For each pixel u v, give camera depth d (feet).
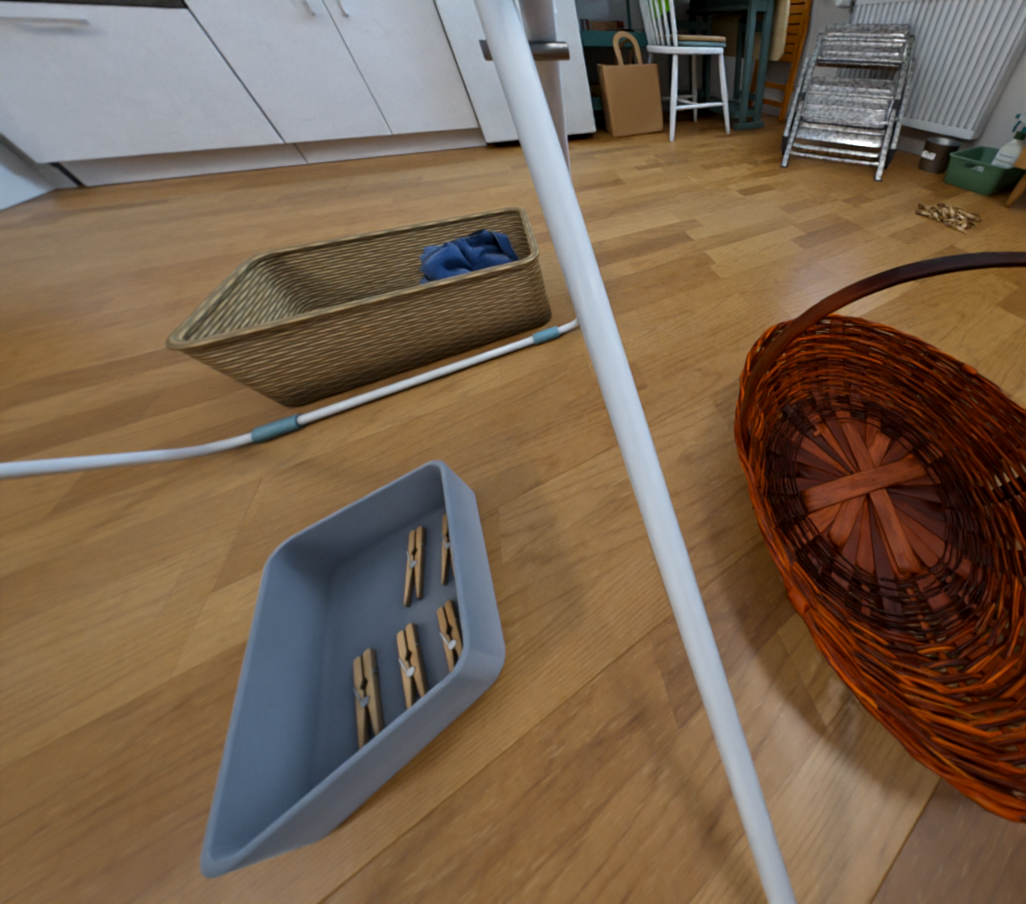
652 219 3.489
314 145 4.570
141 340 2.003
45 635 1.035
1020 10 4.031
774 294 2.509
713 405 1.739
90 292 2.344
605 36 5.831
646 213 3.604
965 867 0.777
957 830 0.813
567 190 0.442
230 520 1.287
